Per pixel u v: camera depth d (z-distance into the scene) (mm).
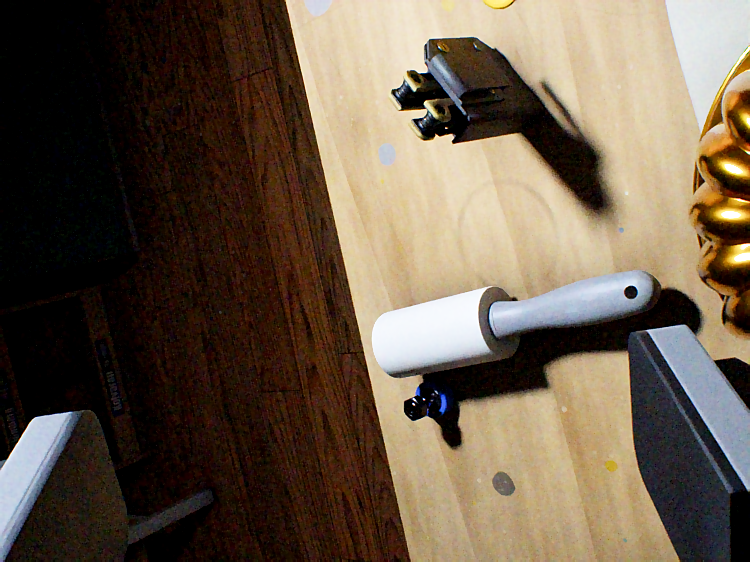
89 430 121
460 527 762
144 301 2374
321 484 2117
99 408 2416
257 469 2242
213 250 2174
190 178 2170
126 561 2270
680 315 610
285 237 2024
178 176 2195
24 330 2445
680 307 609
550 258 660
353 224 764
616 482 665
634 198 613
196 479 2397
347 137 749
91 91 2280
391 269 749
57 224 2107
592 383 660
